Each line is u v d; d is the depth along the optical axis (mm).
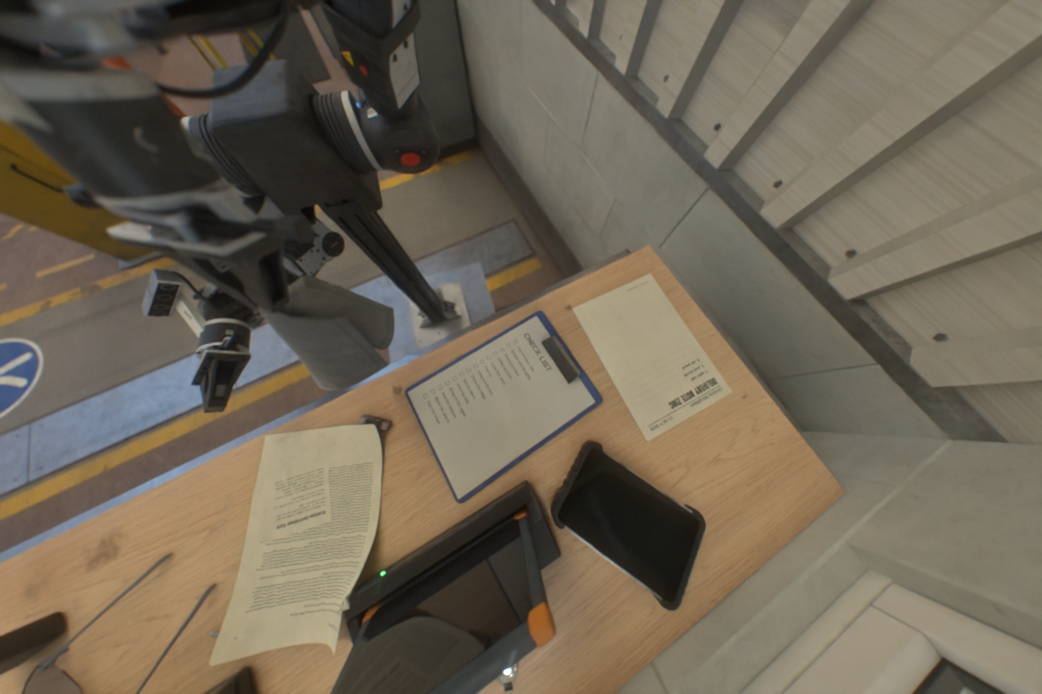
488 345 516
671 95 608
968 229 349
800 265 529
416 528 419
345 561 399
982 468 382
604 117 807
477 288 1090
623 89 705
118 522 408
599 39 741
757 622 358
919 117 345
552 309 551
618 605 397
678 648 377
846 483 476
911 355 460
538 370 504
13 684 348
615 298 563
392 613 336
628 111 723
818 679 308
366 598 357
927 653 292
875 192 425
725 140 552
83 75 115
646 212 828
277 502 422
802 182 475
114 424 1301
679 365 520
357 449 452
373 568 401
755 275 618
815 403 627
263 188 366
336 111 345
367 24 259
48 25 110
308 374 1412
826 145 449
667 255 831
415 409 474
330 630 364
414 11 269
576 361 513
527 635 235
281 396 1372
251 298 212
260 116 301
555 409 481
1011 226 323
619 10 657
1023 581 268
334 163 365
